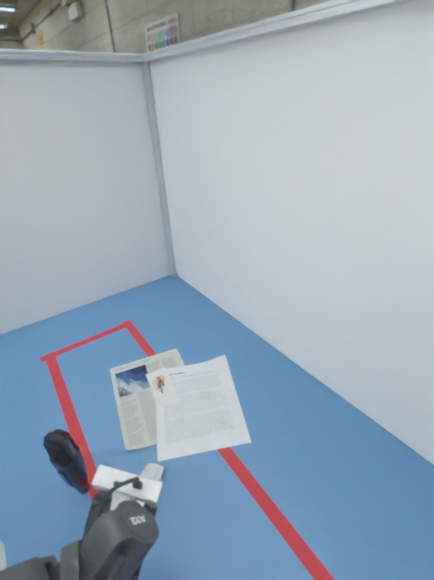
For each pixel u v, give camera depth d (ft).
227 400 2.694
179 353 3.213
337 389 2.694
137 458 2.287
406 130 1.589
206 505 2.008
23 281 3.475
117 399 2.742
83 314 3.862
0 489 2.134
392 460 2.213
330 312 2.443
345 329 2.381
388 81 1.576
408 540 1.818
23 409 2.688
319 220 2.217
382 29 1.520
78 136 3.197
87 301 4.038
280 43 1.977
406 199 1.705
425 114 1.502
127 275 4.224
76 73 2.967
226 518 1.943
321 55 1.798
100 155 3.395
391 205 1.780
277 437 2.390
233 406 2.640
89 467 2.241
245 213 2.849
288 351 3.069
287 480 2.122
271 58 2.067
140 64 3.252
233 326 3.559
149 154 3.705
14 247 3.280
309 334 2.732
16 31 17.628
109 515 1.067
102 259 3.916
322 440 2.357
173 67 2.941
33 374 3.032
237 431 2.442
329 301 2.411
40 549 1.839
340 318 2.383
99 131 3.290
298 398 2.689
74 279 3.811
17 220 3.192
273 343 3.230
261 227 2.740
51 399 2.769
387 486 2.069
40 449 2.371
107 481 1.337
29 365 3.139
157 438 2.412
